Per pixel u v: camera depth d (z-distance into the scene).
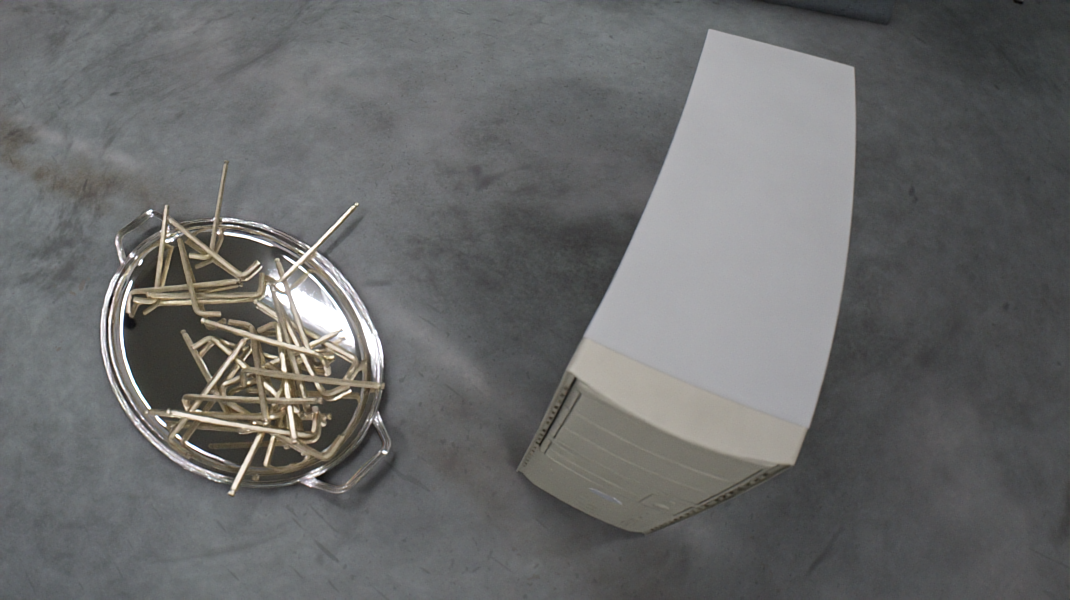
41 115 1.310
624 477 0.303
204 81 1.298
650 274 0.333
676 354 0.275
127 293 0.813
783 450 0.184
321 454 0.531
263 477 0.522
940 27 0.755
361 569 0.411
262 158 1.037
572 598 0.317
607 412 0.278
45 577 0.414
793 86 0.428
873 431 0.297
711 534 0.314
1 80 1.506
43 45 1.639
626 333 0.302
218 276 0.817
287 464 0.542
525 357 0.597
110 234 0.935
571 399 0.305
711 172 0.387
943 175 0.511
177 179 1.031
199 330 0.736
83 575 0.421
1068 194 0.289
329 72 1.227
